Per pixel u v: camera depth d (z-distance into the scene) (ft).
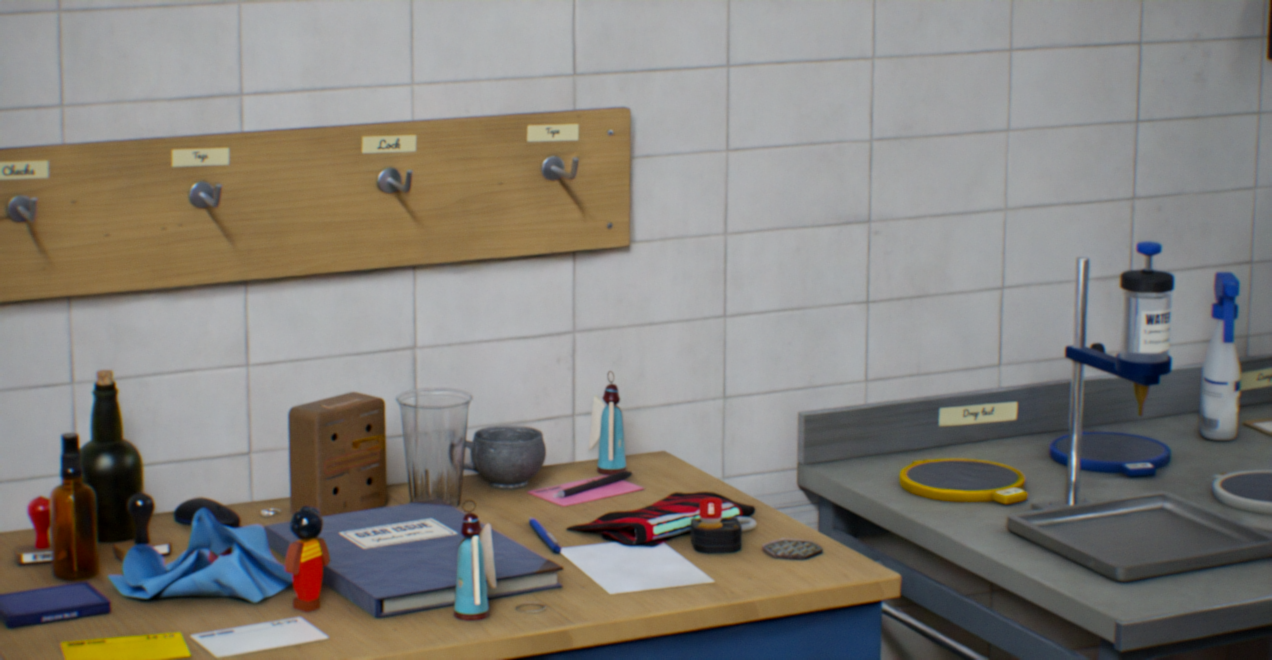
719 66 11.703
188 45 10.639
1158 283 10.772
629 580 10.127
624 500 11.161
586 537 10.659
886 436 12.361
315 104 10.921
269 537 10.481
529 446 11.228
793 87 11.877
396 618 9.691
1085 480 11.960
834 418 12.218
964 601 11.192
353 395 10.991
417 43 11.063
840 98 11.993
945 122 12.259
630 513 10.857
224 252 10.802
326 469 10.773
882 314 12.310
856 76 12.007
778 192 11.947
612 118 11.445
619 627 9.720
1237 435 12.713
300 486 10.817
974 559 10.986
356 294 11.160
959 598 11.225
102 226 10.559
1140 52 12.670
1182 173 12.909
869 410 12.293
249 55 10.758
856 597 10.148
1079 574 10.652
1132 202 12.814
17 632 9.497
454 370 11.421
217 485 11.053
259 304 10.981
